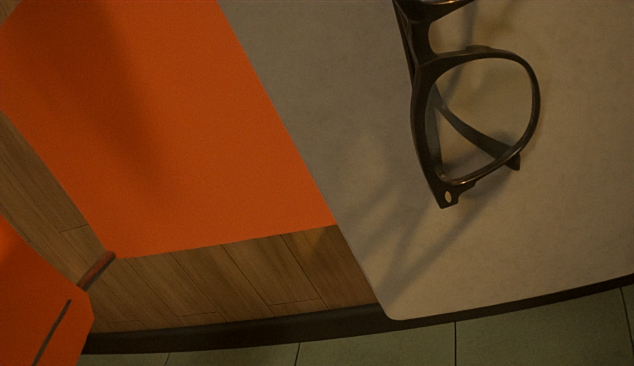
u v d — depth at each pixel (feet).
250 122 1.819
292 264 4.590
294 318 5.110
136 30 1.636
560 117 0.592
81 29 1.656
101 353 5.945
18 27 1.639
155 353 5.172
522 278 0.788
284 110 0.652
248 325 5.311
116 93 1.853
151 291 5.262
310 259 4.508
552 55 0.541
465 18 0.534
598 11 0.491
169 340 5.645
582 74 0.547
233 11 0.571
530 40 0.535
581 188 0.655
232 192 2.045
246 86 1.724
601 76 0.543
